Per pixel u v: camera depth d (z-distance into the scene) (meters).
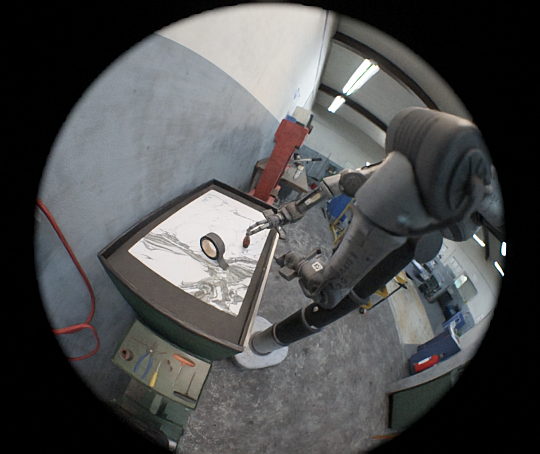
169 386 0.298
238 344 0.274
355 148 4.807
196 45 0.130
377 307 2.076
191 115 0.352
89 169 0.134
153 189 0.394
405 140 0.064
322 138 4.933
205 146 0.554
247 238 0.517
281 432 0.475
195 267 0.378
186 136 0.403
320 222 3.600
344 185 0.392
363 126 3.816
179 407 0.432
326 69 1.670
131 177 0.276
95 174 0.157
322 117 4.425
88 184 0.148
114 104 0.102
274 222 0.459
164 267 0.331
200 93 0.308
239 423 0.488
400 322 1.999
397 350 1.434
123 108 0.130
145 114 0.198
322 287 0.192
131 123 0.179
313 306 0.497
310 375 0.969
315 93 2.691
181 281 0.330
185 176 0.544
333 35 0.554
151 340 0.402
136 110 0.166
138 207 0.358
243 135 0.855
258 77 0.493
